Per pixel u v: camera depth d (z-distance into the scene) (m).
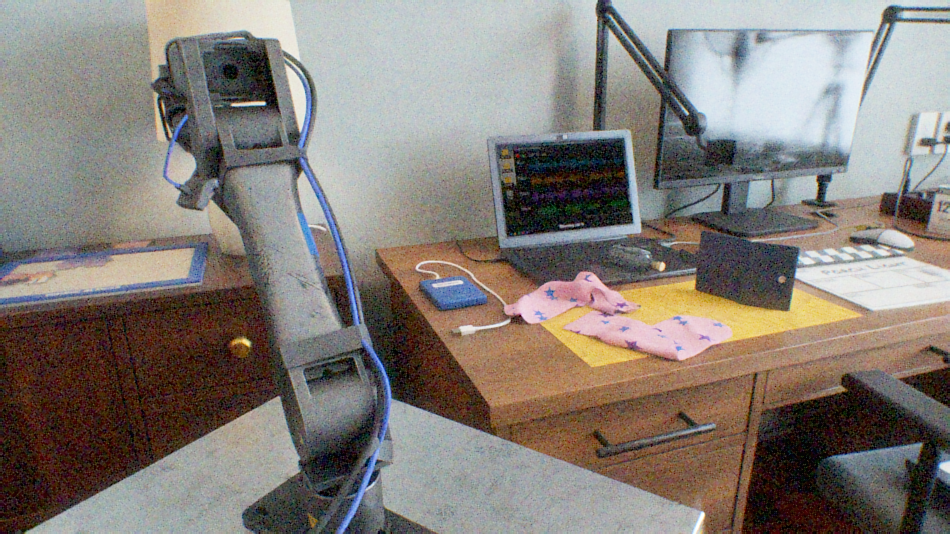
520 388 0.712
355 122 1.213
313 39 1.142
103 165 1.092
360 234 1.286
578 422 0.753
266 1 0.888
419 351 1.051
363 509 0.470
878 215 1.477
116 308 0.836
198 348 0.898
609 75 1.364
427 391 1.029
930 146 1.696
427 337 0.982
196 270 0.928
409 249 1.257
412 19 1.189
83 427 0.878
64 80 1.034
